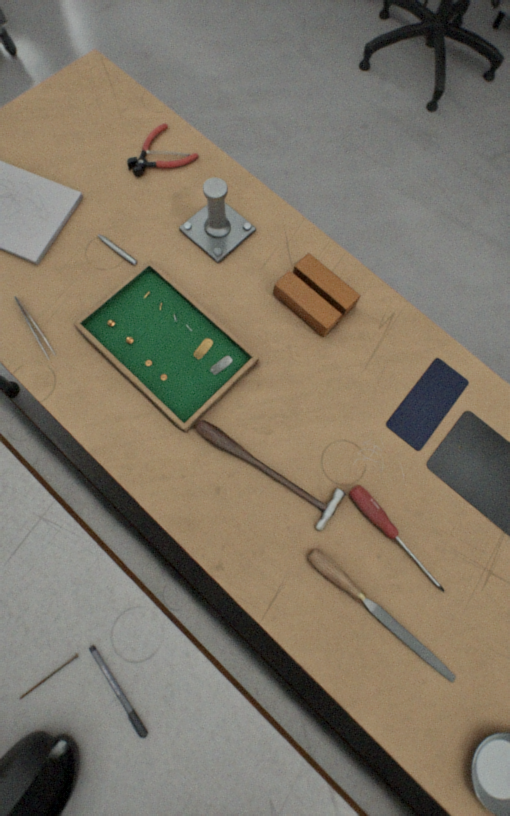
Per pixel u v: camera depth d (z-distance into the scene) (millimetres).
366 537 693
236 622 1338
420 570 684
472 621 669
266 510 694
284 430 731
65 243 800
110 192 836
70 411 716
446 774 611
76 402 721
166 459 705
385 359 779
